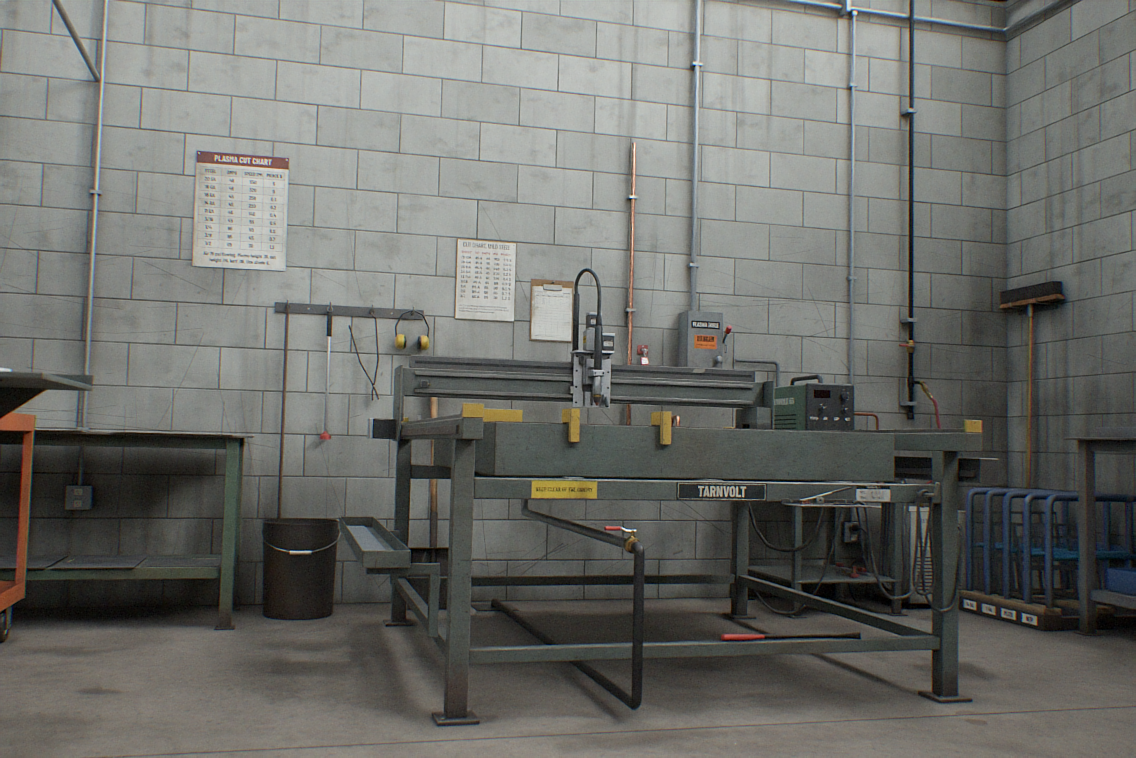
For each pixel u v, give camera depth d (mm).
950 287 6014
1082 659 4085
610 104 5540
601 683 3258
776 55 5809
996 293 6092
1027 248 5956
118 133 4900
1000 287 6101
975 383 6022
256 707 3060
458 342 5260
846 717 3105
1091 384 5440
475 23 5375
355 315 5130
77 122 4857
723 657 3958
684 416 5550
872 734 2925
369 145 5200
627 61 5579
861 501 3256
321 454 5057
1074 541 5445
